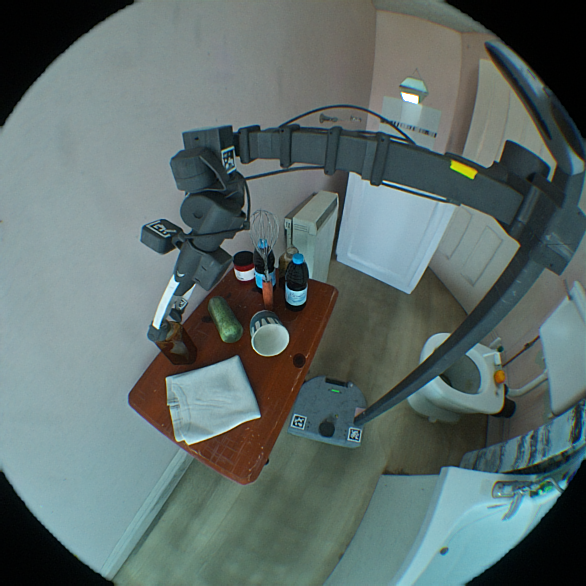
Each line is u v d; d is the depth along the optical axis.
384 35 0.984
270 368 0.472
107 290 0.337
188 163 0.182
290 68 0.506
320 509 0.726
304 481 0.822
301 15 0.352
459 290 1.558
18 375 0.168
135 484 0.504
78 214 0.235
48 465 0.193
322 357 1.277
